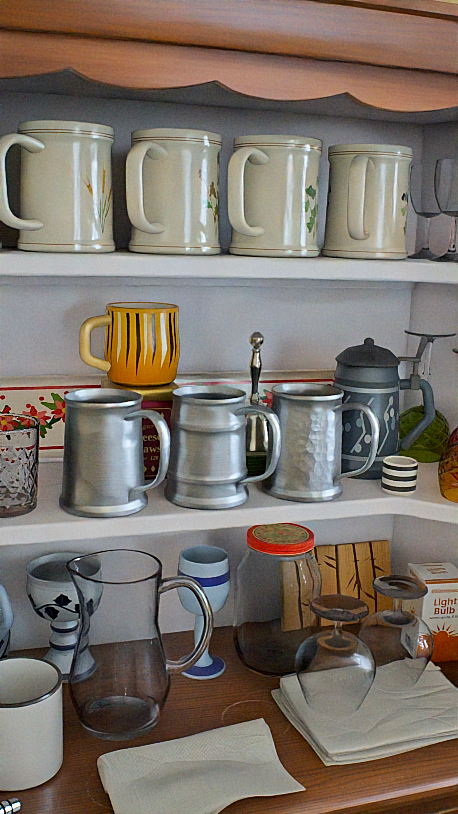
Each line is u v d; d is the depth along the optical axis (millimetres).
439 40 697
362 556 1184
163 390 914
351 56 680
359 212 825
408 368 1157
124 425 801
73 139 752
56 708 811
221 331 1066
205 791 778
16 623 1065
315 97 692
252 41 652
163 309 898
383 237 876
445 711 934
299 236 834
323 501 878
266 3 643
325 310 1104
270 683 1015
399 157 863
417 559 1174
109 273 753
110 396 861
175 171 793
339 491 892
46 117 944
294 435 866
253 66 670
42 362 1003
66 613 973
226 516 842
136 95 935
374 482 954
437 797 861
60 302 995
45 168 756
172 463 855
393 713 929
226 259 785
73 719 925
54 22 604
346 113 1021
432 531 1143
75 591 968
